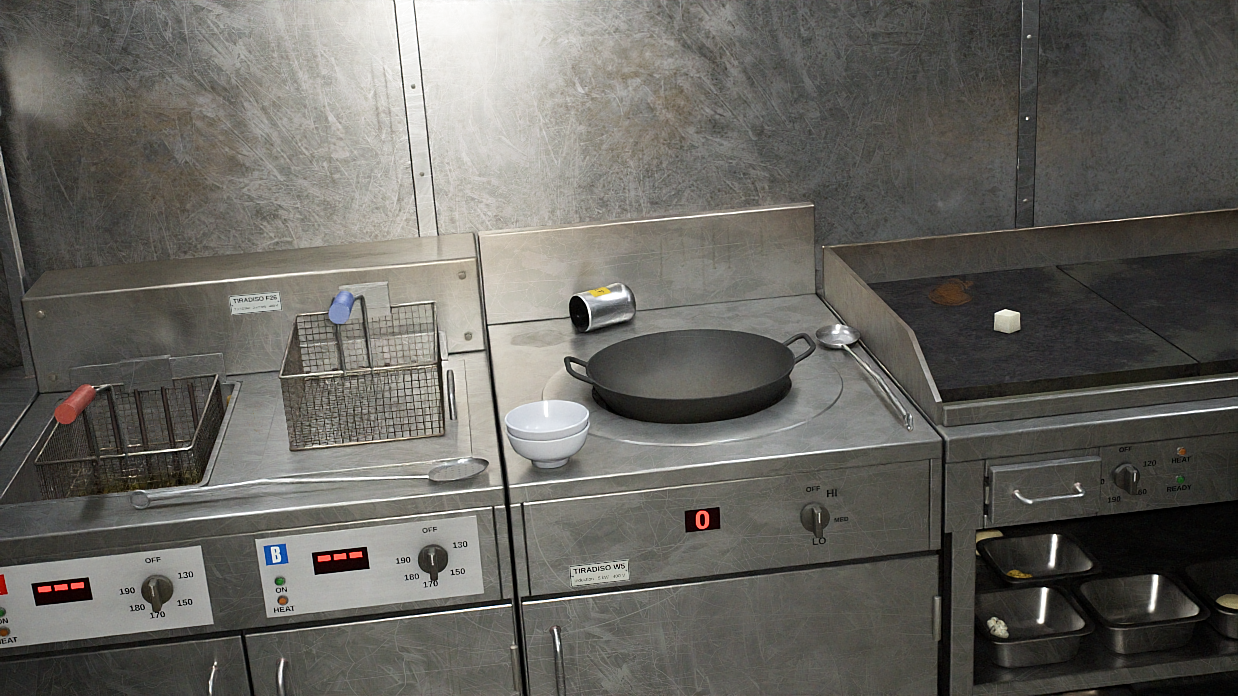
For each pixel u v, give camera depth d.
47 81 2.513
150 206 2.600
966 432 2.112
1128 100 2.761
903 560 2.150
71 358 2.489
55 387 2.501
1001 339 2.400
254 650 2.065
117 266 2.604
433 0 2.550
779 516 2.105
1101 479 2.150
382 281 2.513
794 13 2.633
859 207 2.762
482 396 2.367
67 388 2.504
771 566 2.128
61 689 2.049
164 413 2.497
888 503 2.120
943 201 2.779
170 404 2.493
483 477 2.066
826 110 2.696
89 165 2.565
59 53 2.501
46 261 2.608
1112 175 2.804
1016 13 2.683
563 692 2.097
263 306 2.501
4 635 2.007
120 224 2.604
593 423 2.222
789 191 2.736
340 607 2.062
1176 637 2.298
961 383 2.225
